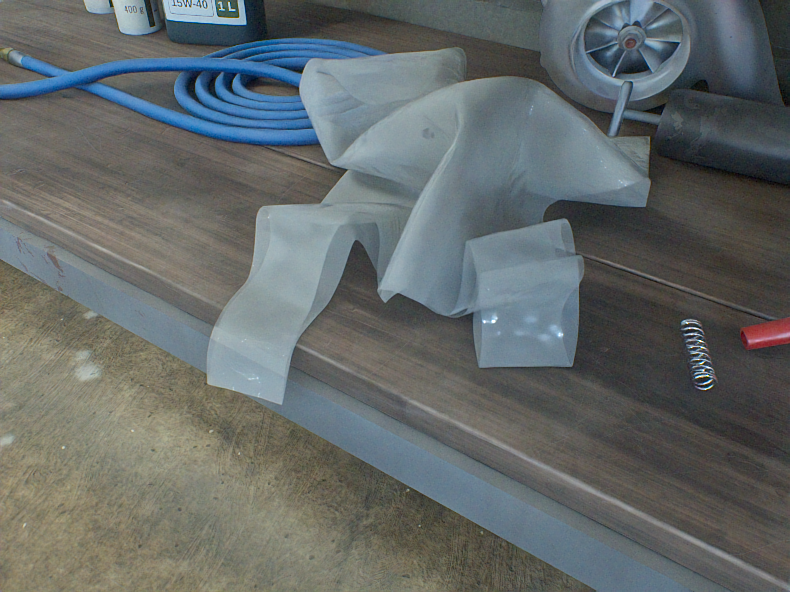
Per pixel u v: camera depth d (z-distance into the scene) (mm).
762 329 352
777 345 368
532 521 316
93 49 716
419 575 422
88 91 619
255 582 416
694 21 516
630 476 298
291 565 426
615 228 458
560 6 534
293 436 507
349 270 414
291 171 512
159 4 851
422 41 758
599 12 548
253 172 510
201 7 703
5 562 423
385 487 473
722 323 382
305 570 423
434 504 463
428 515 456
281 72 628
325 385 366
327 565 426
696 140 501
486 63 707
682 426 321
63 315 611
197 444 499
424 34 778
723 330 377
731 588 277
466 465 326
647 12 538
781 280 415
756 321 384
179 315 410
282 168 516
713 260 430
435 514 457
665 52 568
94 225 448
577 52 572
